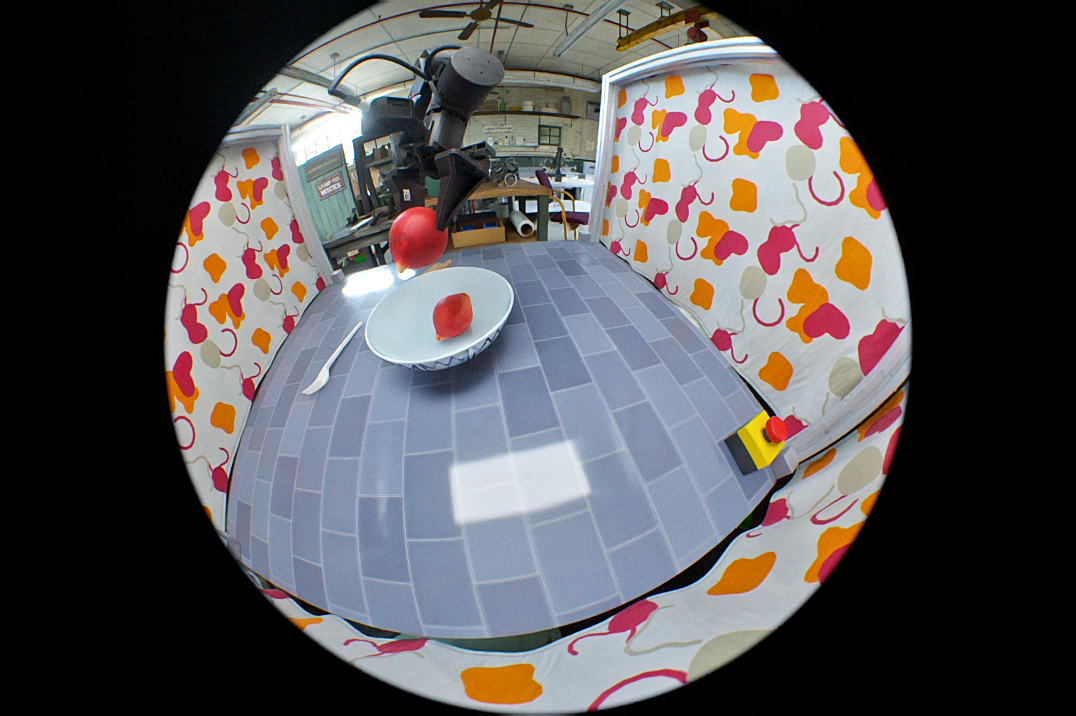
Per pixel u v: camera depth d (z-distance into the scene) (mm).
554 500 207
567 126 3551
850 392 94
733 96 133
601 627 90
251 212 187
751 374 305
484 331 369
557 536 177
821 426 129
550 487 217
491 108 2821
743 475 195
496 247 719
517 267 600
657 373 336
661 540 162
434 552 153
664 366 347
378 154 687
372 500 181
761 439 184
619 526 181
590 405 296
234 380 179
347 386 297
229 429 130
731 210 282
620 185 567
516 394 308
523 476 226
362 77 1159
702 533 156
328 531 132
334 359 330
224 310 155
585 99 3064
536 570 149
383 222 960
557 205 3421
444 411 283
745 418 261
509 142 3634
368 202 1384
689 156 311
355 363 335
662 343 389
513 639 192
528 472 230
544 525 186
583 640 76
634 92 336
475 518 188
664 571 133
